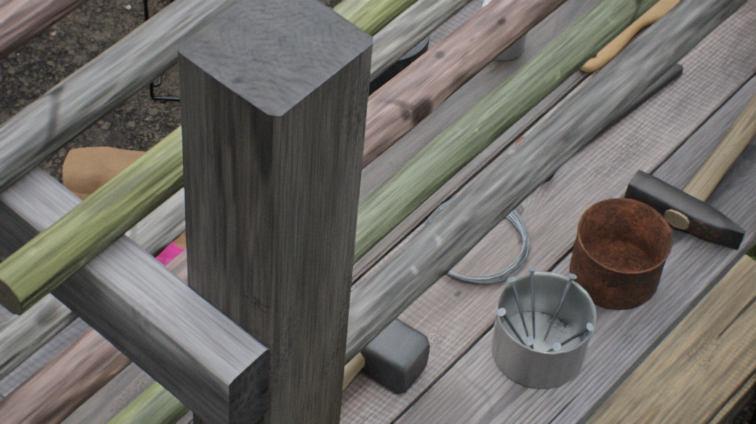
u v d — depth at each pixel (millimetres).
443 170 978
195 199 609
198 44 558
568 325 1377
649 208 1393
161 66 711
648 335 1379
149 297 652
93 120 693
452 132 991
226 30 563
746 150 1511
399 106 996
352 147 597
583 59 1047
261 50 558
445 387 1336
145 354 670
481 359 1355
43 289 638
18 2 715
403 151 1486
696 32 1056
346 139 590
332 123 574
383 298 911
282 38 562
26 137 673
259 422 687
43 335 897
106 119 2471
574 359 1320
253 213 586
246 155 565
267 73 552
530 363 1314
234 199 589
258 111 543
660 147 1507
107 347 880
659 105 1538
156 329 648
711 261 1431
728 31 1602
